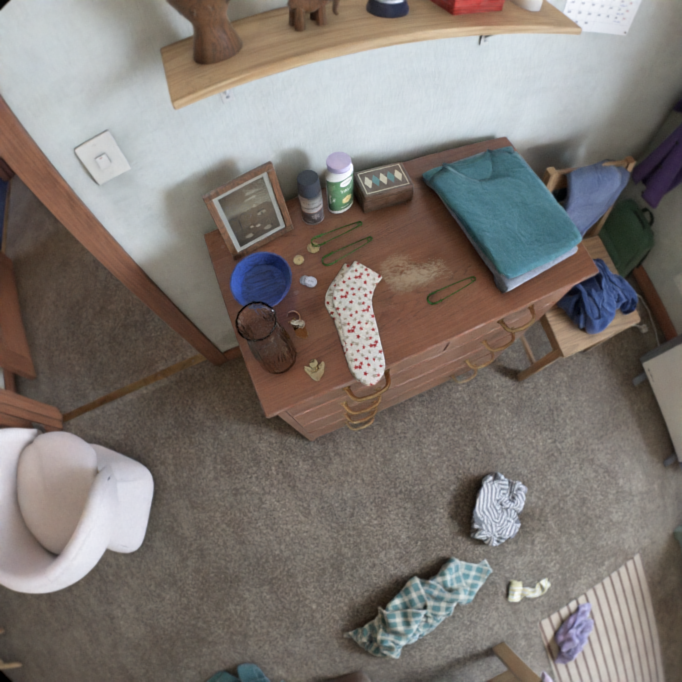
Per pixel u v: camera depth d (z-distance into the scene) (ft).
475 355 4.521
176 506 5.354
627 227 5.264
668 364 5.027
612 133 4.119
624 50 2.635
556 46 2.516
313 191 2.794
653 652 4.237
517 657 4.027
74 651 4.466
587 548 5.038
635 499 5.206
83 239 2.562
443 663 4.613
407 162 3.347
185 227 3.109
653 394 5.689
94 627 4.670
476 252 3.091
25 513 3.751
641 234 5.042
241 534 5.252
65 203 2.182
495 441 5.580
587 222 4.316
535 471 5.433
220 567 5.103
